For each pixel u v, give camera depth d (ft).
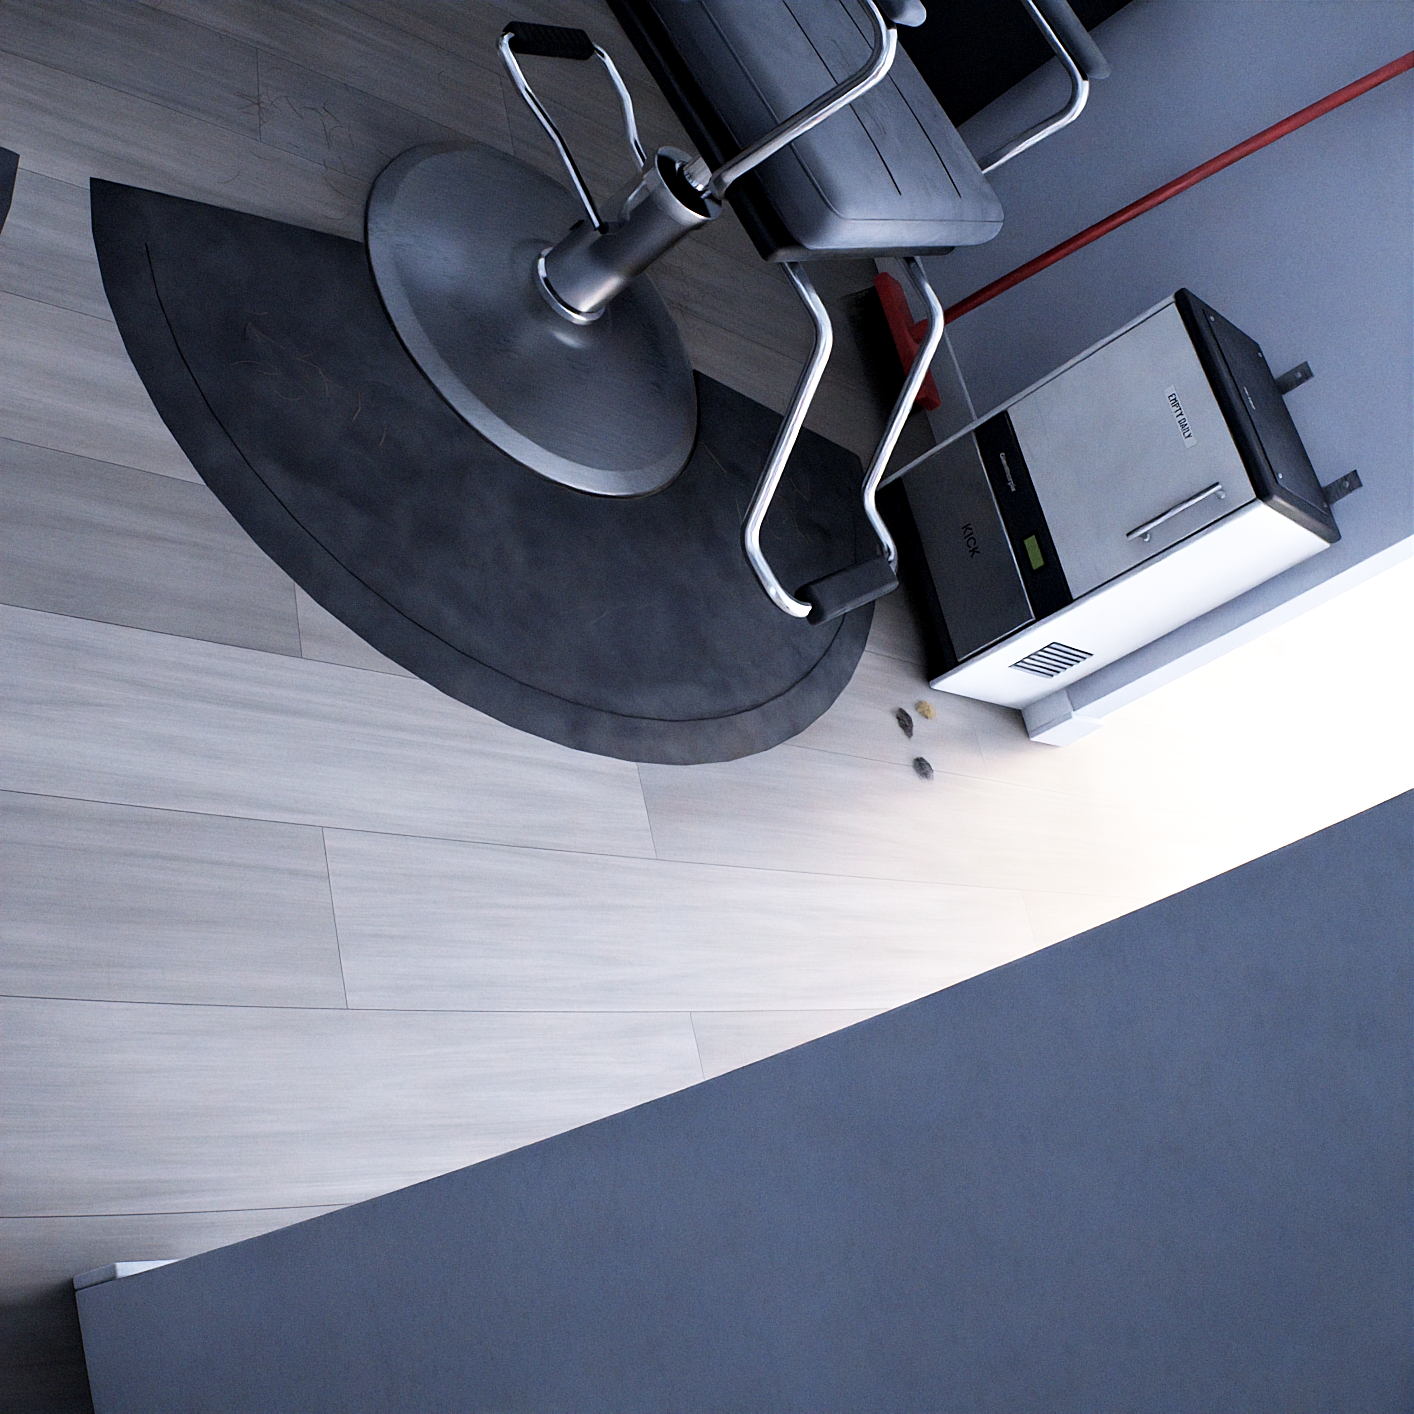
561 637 5.956
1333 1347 1.479
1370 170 7.328
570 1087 5.080
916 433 8.957
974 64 8.469
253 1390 2.906
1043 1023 1.798
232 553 4.995
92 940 4.056
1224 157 7.615
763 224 5.246
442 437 5.944
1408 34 7.211
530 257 6.605
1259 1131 1.586
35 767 4.142
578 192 6.170
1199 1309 1.596
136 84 5.529
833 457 8.065
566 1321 2.290
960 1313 1.812
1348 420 7.306
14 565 4.349
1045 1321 1.729
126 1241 3.738
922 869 7.101
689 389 7.284
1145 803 9.097
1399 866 1.522
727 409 7.519
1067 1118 1.755
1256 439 6.778
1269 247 7.715
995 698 8.155
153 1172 3.888
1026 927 7.543
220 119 5.804
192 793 4.504
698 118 5.265
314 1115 4.337
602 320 6.792
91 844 4.179
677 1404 2.109
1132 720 9.447
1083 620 7.433
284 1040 4.376
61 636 4.379
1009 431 7.673
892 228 5.452
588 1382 2.240
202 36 5.925
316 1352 2.757
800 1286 1.989
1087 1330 1.688
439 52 7.131
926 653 7.952
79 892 4.088
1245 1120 1.600
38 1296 3.488
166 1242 3.821
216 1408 3.007
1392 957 1.512
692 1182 2.150
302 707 4.949
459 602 5.635
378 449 5.659
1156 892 8.725
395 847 4.988
